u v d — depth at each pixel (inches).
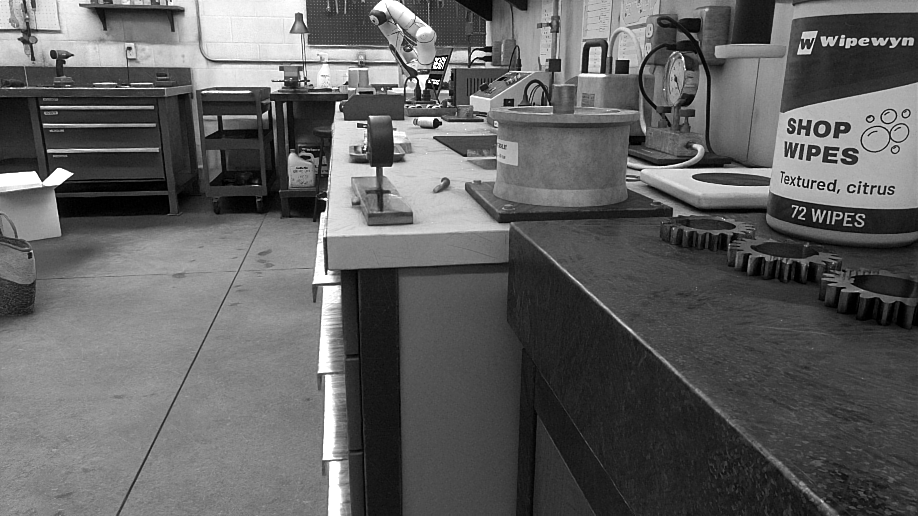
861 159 20.61
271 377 90.90
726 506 10.98
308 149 202.84
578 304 17.66
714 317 15.31
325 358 33.33
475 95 93.46
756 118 45.09
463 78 104.89
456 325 27.89
